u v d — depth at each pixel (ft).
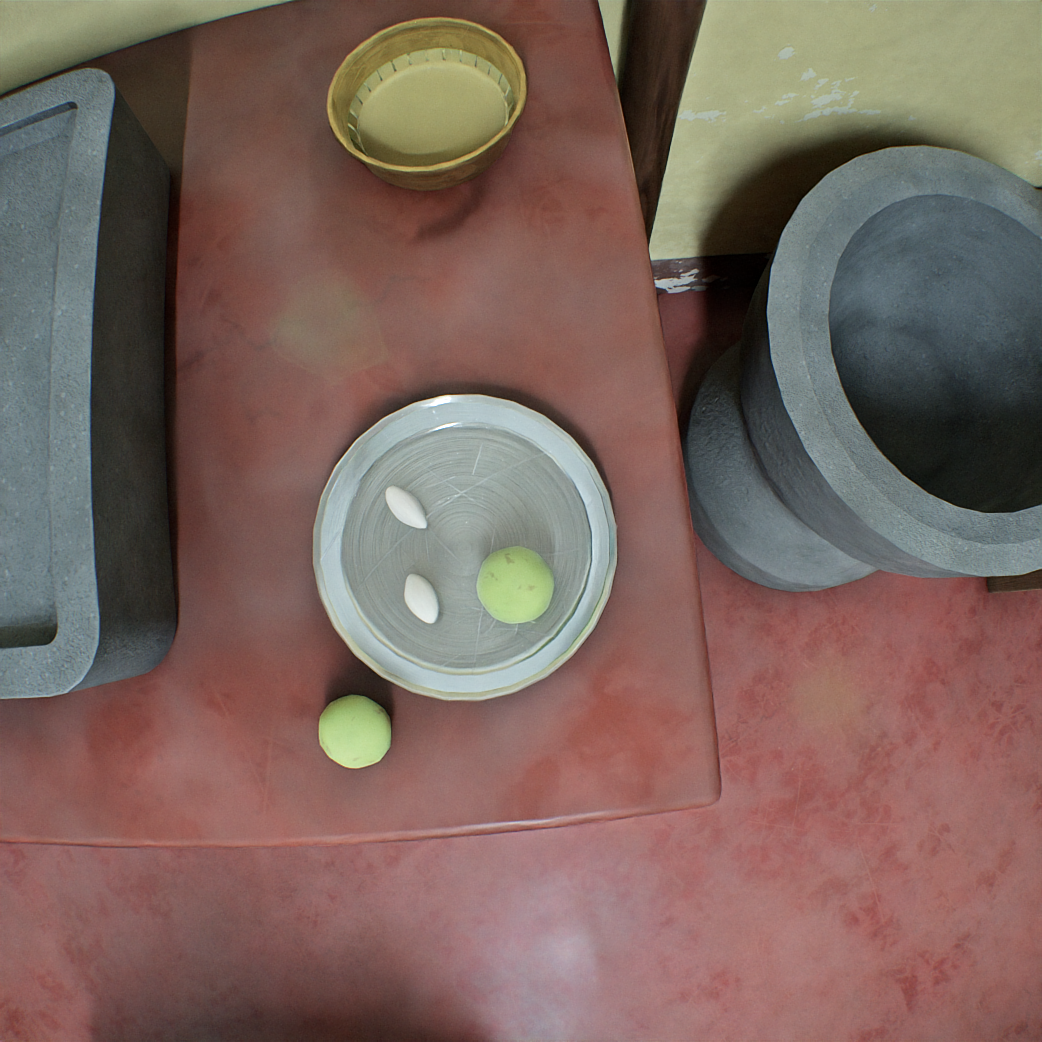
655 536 1.341
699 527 3.373
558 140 1.411
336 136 1.279
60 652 1.021
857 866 3.363
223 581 1.341
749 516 2.975
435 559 1.339
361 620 1.326
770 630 3.470
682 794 1.301
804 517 2.164
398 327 1.379
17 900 3.364
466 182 1.403
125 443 1.175
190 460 1.361
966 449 2.401
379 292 1.384
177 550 1.347
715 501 3.105
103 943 3.346
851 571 3.056
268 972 3.338
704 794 1.301
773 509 2.847
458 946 3.350
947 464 2.441
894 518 1.794
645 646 1.325
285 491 1.354
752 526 2.999
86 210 1.084
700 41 1.805
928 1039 3.259
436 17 1.444
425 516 1.321
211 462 1.360
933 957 3.307
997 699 3.425
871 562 2.121
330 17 1.448
